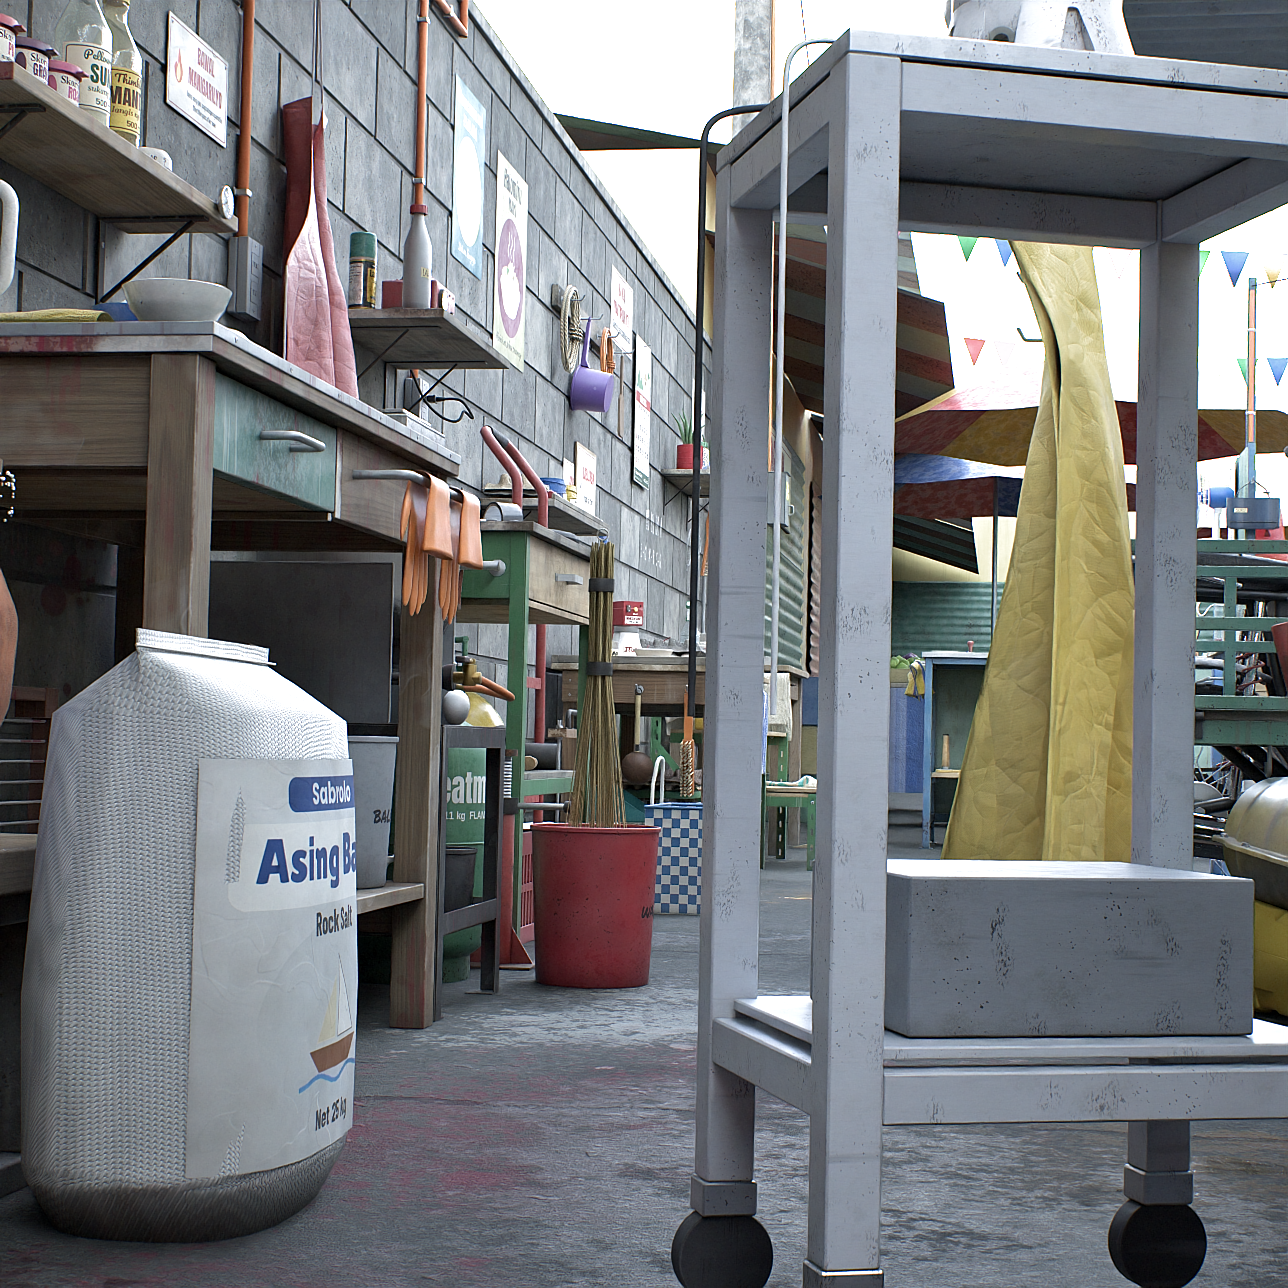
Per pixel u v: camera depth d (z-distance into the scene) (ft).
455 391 17.017
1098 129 4.551
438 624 10.206
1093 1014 4.642
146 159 9.378
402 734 10.141
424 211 13.614
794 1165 6.997
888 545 4.403
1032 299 11.915
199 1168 5.633
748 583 5.251
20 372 7.275
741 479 5.257
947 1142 7.472
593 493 22.564
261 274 12.180
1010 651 11.931
